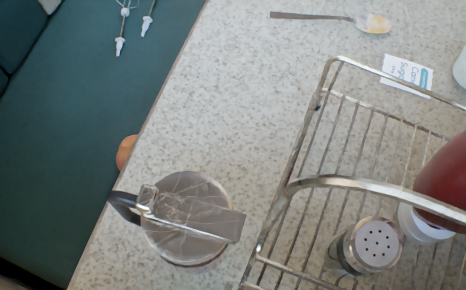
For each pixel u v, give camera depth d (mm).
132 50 822
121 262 391
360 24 496
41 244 678
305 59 477
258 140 439
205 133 441
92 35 836
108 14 857
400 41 490
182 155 432
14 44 758
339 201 415
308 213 410
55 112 770
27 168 728
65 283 661
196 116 448
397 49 485
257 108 453
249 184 421
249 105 454
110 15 856
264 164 429
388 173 387
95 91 787
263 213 410
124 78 798
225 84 463
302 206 413
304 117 413
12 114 768
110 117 767
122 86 792
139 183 420
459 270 388
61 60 814
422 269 389
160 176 423
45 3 810
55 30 842
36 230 686
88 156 738
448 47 489
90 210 702
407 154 435
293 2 509
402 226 362
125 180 421
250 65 473
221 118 448
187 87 462
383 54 482
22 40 776
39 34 844
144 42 830
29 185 716
